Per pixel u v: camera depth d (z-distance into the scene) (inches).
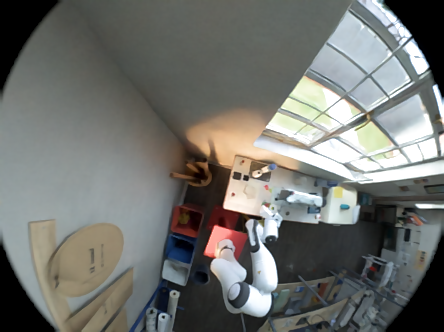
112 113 12.91
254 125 21.12
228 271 18.54
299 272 55.31
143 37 6.76
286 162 35.57
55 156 5.76
